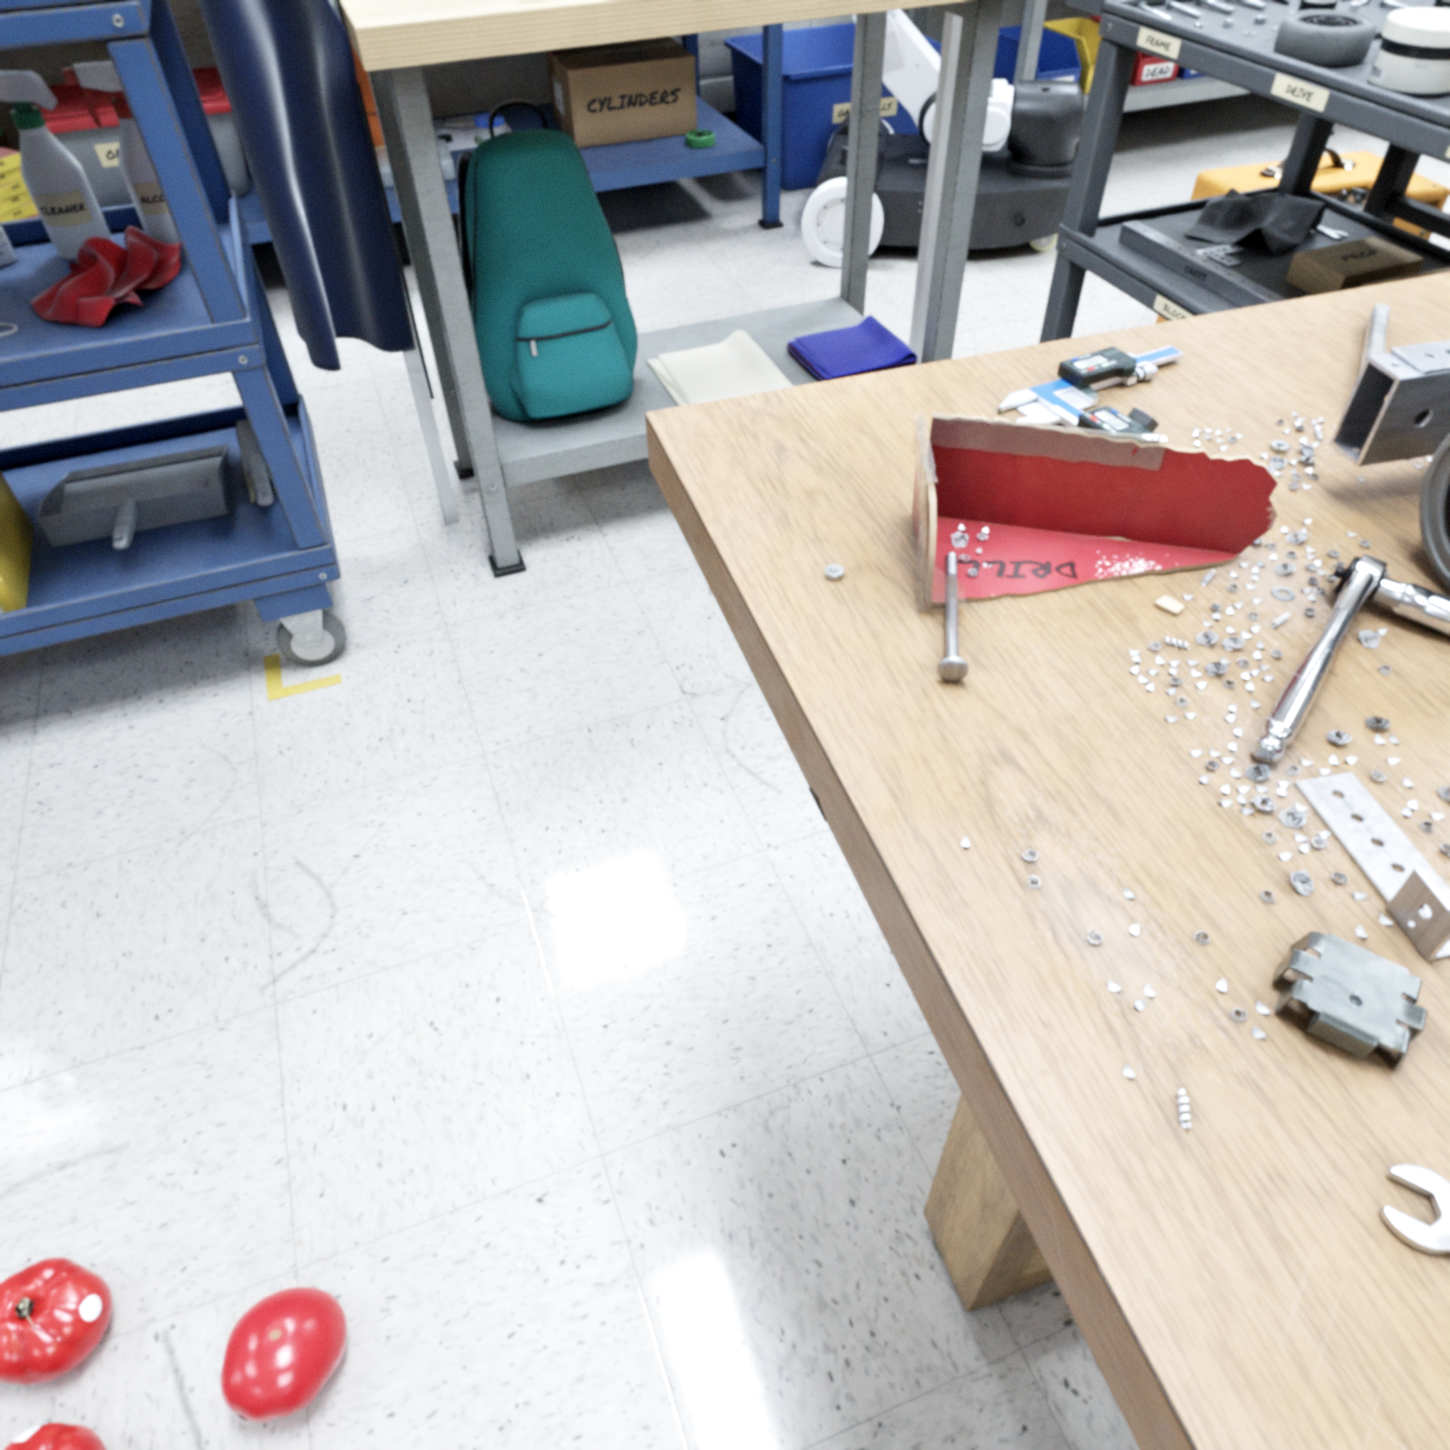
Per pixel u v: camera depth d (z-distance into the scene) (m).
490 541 1.730
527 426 1.716
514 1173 1.054
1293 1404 0.277
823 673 0.484
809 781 0.484
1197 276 1.448
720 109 3.255
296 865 1.337
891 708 0.467
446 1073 1.132
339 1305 0.940
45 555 1.488
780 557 0.549
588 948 1.239
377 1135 1.085
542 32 1.217
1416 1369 0.282
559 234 1.563
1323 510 0.567
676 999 1.189
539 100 3.063
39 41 0.983
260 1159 1.070
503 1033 1.164
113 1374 0.936
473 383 1.523
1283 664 0.481
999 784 0.434
